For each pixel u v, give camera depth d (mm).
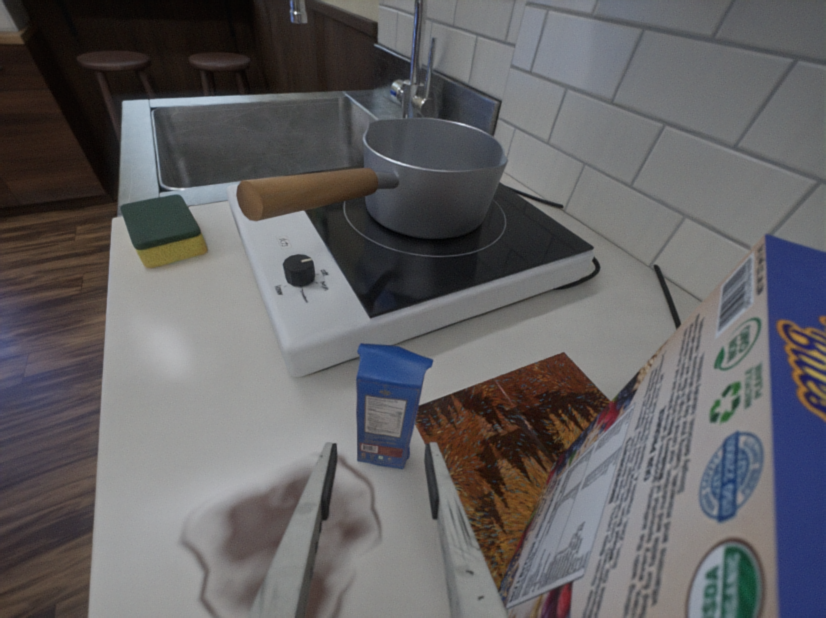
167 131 769
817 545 54
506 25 550
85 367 1314
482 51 606
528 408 298
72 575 893
